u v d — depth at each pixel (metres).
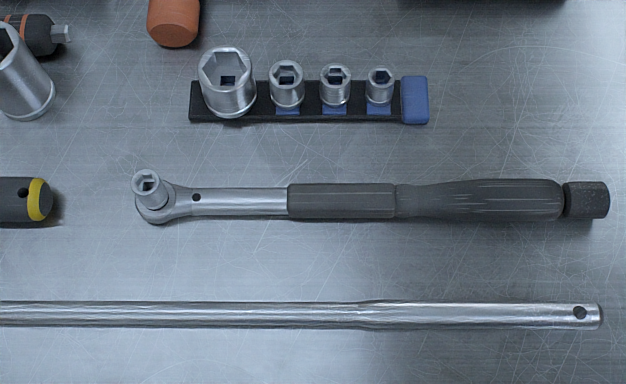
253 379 0.411
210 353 0.417
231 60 0.453
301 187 0.435
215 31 0.502
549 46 0.491
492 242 0.439
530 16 0.501
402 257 0.437
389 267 0.434
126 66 0.493
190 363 0.415
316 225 0.446
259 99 0.474
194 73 0.489
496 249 0.437
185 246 0.442
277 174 0.459
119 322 0.415
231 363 0.415
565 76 0.482
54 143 0.471
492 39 0.494
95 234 0.447
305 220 0.447
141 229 0.447
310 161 0.462
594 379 0.407
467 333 0.418
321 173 0.459
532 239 0.439
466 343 0.416
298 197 0.433
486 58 0.489
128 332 0.423
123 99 0.483
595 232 0.440
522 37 0.495
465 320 0.406
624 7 0.502
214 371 0.413
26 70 0.440
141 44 0.499
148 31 0.480
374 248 0.439
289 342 0.419
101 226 0.449
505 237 0.440
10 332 0.424
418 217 0.446
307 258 0.438
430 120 0.472
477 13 0.503
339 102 0.460
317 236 0.443
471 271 0.432
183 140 0.470
